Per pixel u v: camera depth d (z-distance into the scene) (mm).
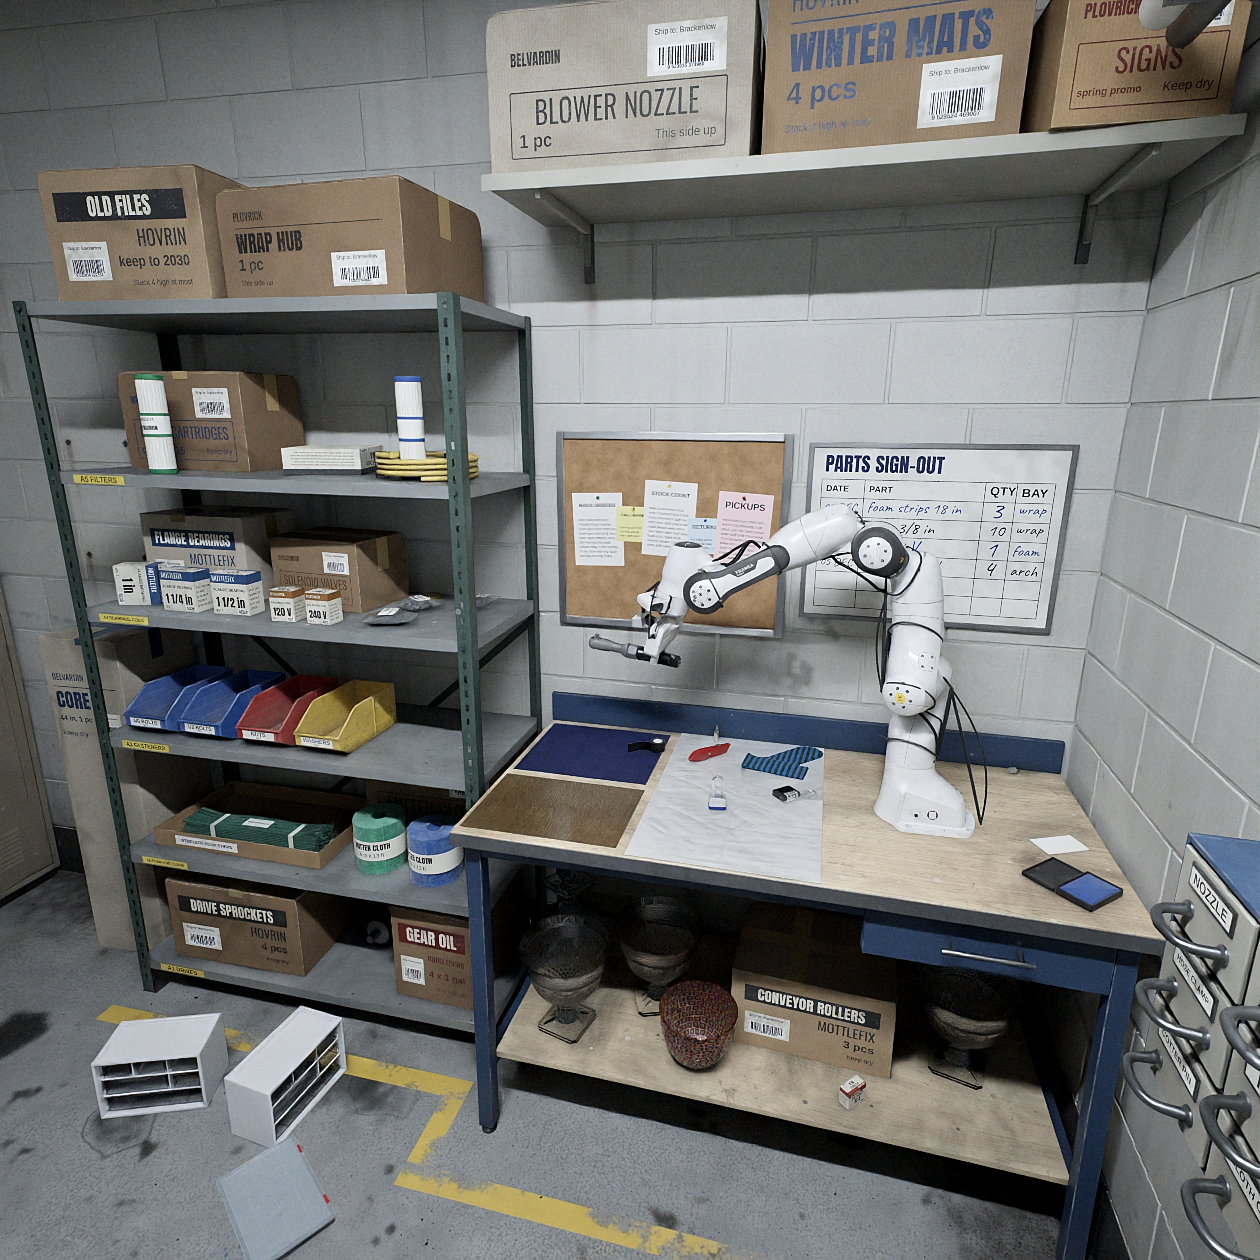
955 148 1445
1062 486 1895
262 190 1773
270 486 1913
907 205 1814
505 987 2331
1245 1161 660
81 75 2258
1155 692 1574
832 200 1771
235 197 1799
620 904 2528
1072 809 1875
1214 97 1340
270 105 2145
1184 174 1634
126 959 2628
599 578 2244
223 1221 1792
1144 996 838
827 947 2043
